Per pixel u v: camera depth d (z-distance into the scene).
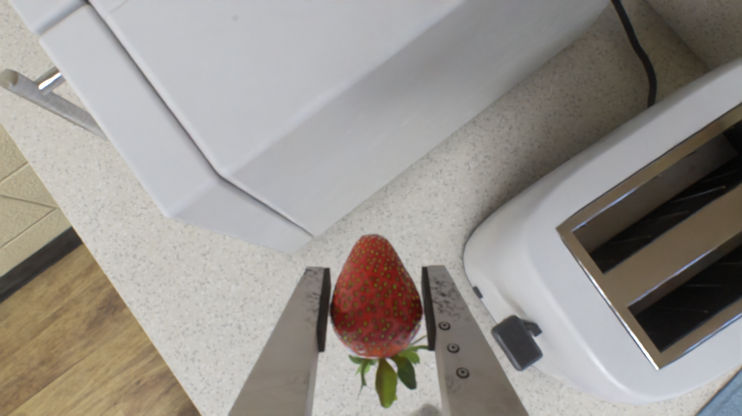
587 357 0.309
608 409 0.482
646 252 0.312
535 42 0.406
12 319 1.375
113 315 1.368
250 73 0.231
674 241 0.312
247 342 0.500
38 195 1.104
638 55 0.516
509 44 0.357
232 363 0.498
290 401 0.132
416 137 0.413
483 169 0.517
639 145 0.321
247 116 0.228
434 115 0.389
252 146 0.227
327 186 0.358
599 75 0.526
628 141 0.322
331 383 0.493
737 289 0.321
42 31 0.244
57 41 0.238
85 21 0.239
